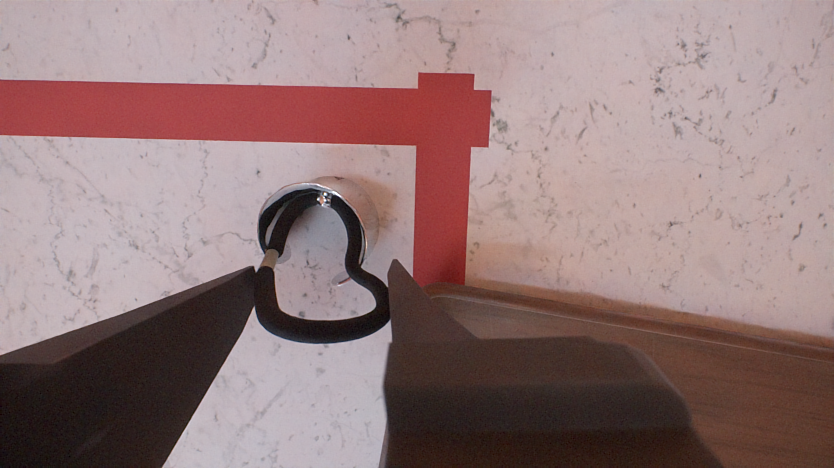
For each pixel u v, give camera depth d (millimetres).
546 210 152
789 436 158
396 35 144
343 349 163
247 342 164
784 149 146
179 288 161
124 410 70
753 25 140
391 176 152
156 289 162
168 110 150
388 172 152
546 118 147
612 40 142
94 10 146
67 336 68
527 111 147
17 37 148
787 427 158
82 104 151
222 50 147
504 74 145
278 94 148
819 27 140
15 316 165
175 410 81
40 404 56
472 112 147
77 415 61
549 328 154
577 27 142
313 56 146
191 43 147
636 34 142
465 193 152
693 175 149
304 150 151
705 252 153
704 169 148
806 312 155
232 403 168
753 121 145
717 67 143
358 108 148
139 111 151
